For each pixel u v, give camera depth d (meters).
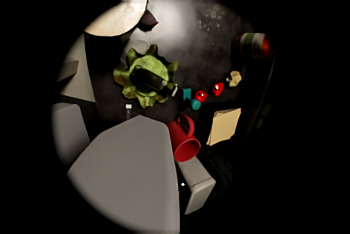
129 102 0.267
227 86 0.369
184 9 0.214
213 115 0.318
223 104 0.363
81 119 0.061
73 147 0.055
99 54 0.198
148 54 0.231
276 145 0.318
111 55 0.207
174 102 0.317
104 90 0.232
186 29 0.238
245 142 0.436
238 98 0.422
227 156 0.542
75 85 0.762
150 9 0.193
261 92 0.332
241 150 0.459
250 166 0.423
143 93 0.269
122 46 0.207
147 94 0.274
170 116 0.334
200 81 0.318
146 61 0.239
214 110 0.317
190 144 0.339
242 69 0.361
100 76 0.217
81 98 0.822
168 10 0.205
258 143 0.382
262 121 0.360
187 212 0.714
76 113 0.056
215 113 0.342
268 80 0.305
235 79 0.326
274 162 0.324
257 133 0.383
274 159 0.325
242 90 0.398
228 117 0.365
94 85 0.219
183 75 0.289
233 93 0.397
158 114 0.314
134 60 0.227
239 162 0.473
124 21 0.094
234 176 0.507
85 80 0.779
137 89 0.259
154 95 0.282
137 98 0.270
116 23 0.092
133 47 0.216
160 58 0.244
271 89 0.316
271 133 0.333
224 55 0.308
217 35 0.271
